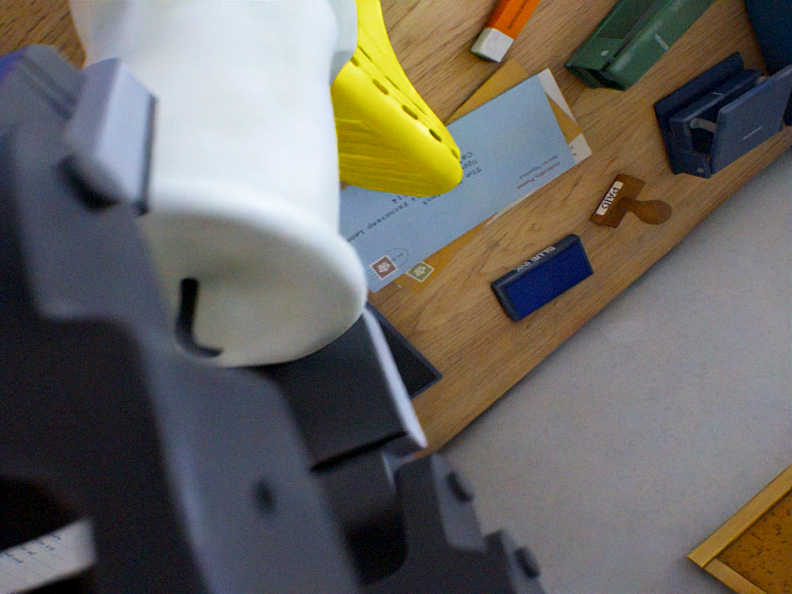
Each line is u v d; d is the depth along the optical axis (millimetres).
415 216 571
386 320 615
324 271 89
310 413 99
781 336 668
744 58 667
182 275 98
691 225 766
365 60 398
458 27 508
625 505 645
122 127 67
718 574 555
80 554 584
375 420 94
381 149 419
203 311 105
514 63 538
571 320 754
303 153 97
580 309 751
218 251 94
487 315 686
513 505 701
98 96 71
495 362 730
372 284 584
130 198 58
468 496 87
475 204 594
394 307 623
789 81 617
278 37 125
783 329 671
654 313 756
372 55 403
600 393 729
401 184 468
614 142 644
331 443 94
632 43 537
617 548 625
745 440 626
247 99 103
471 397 742
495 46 518
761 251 736
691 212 754
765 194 777
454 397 729
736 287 725
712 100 639
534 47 548
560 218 663
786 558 543
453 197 579
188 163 86
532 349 748
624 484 657
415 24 491
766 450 612
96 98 71
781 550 548
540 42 548
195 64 107
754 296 708
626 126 640
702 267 760
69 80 74
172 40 112
